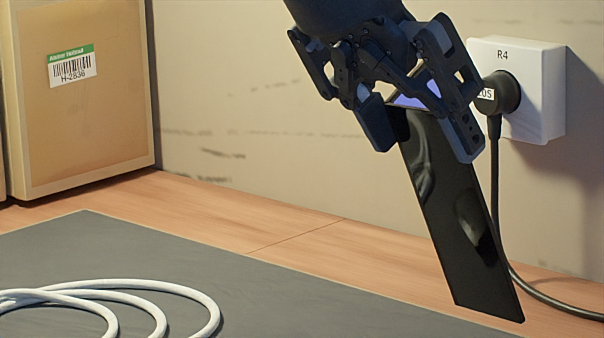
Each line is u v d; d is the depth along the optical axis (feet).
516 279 4.950
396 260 5.253
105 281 5.096
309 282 5.087
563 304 4.784
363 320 4.775
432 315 4.792
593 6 4.821
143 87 6.175
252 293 5.017
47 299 4.975
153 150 6.259
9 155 5.904
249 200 5.907
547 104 4.886
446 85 3.519
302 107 5.730
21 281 5.198
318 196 5.770
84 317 4.885
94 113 6.012
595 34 4.837
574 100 4.938
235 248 5.422
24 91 5.810
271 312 4.863
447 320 4.751
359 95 3.833
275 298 4.969
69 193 6.072
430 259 5.250
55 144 5.923
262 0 5.753
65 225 5.710
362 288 5.021
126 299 4.961
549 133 4.925
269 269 5.211
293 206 5.821
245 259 5.308
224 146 6.050
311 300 4.942
